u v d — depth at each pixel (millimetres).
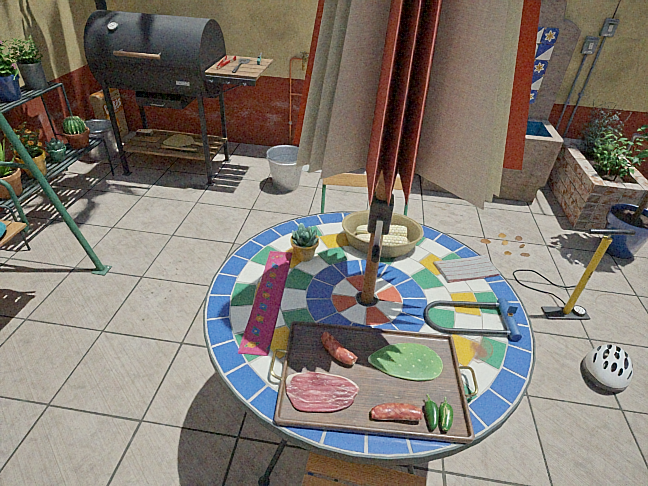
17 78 2562
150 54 2655
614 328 2283
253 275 1390
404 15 739
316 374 1082
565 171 3261
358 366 1117
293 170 3131
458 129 804
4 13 2690
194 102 3725
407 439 975
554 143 2974
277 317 1250
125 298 2282
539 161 3066
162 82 2836
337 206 3117
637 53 3028
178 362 1974
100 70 2829
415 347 1163
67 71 3295
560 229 3022
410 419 983
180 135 3442
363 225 1572
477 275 1428
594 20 2947
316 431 978
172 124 3882
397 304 1317
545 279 2577
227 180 3341
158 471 1586
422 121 833
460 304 1314
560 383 1987
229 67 2857
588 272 2150
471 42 728
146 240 2685
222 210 3001
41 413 1745
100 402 1794
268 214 2989
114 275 2418
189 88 2851
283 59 3401
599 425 1825
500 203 3270
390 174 812
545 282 2554
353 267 1448
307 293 1336
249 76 2731
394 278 1413
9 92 2560
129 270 2456
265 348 1156
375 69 808
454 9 729
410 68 717
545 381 1992
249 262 1441
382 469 1172
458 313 1302
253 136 3837
